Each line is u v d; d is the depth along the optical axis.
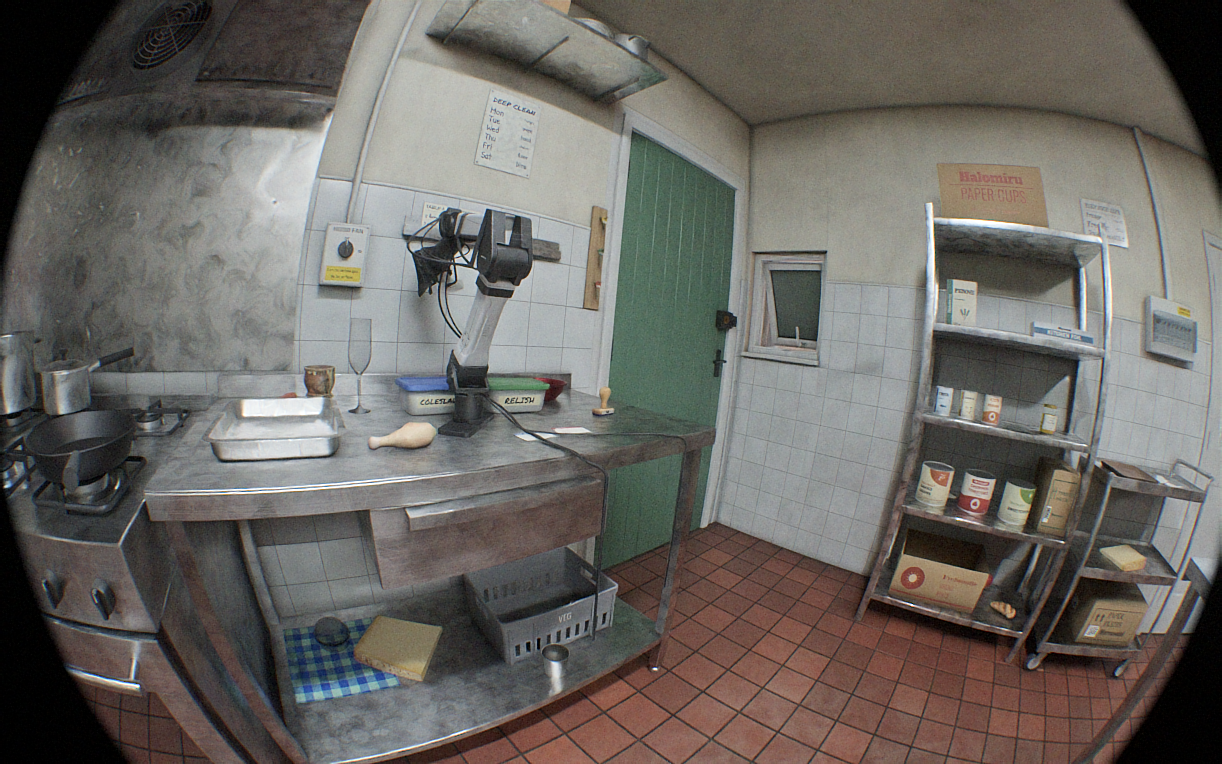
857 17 0.965
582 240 1.460
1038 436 0.874
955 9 0.641
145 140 0.337
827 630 1.318
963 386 1.407
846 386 1.865
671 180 1.759
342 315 0.929
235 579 0.573
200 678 0.201
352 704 0.591
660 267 1.784
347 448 0.575
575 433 0.859
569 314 1.471
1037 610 0.734
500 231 0.691
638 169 1.610
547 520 0.710
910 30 0.898
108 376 0.391
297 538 0.863
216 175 0.567
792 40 1.262
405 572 0.524
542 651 0.903
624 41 1.139
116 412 0.254
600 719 0.908
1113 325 0.754
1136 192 0.484
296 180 0.750
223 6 0.317
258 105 0.591
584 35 0.968
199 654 0.236
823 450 1.952
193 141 0.474
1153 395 0.545
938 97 1.248
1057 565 0.716
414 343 1.094
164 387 0.551
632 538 1.915
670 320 1.878
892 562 1.552
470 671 0.846
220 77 0.436
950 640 1.050
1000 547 1.179
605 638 1.080
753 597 1.612
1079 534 0.814
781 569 1.853
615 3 1.200
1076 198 0.827
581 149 1.392
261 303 0.750
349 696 0.612
